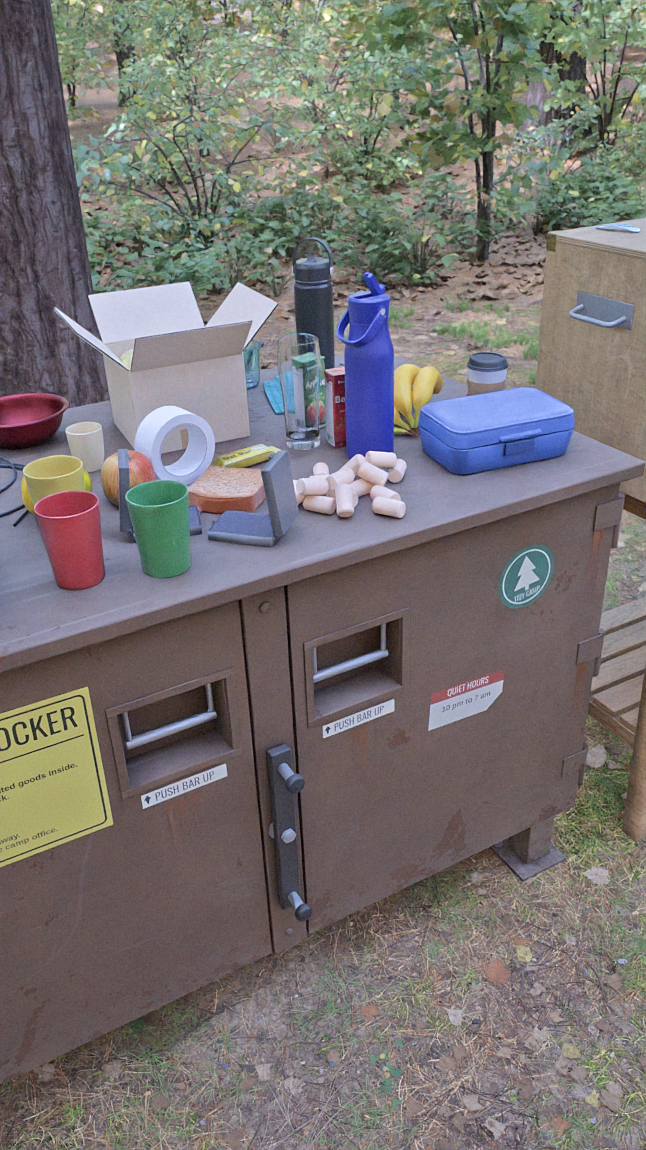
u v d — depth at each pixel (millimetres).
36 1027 1258
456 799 1507
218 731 1245
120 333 1514
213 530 1168
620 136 8901
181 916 1304
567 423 1331
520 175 6619
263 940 1418
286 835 1300
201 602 1057
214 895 1319
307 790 1320
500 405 1352
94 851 1173
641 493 1576
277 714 1226
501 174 6825
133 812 1176
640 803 1783
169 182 10066
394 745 1371
